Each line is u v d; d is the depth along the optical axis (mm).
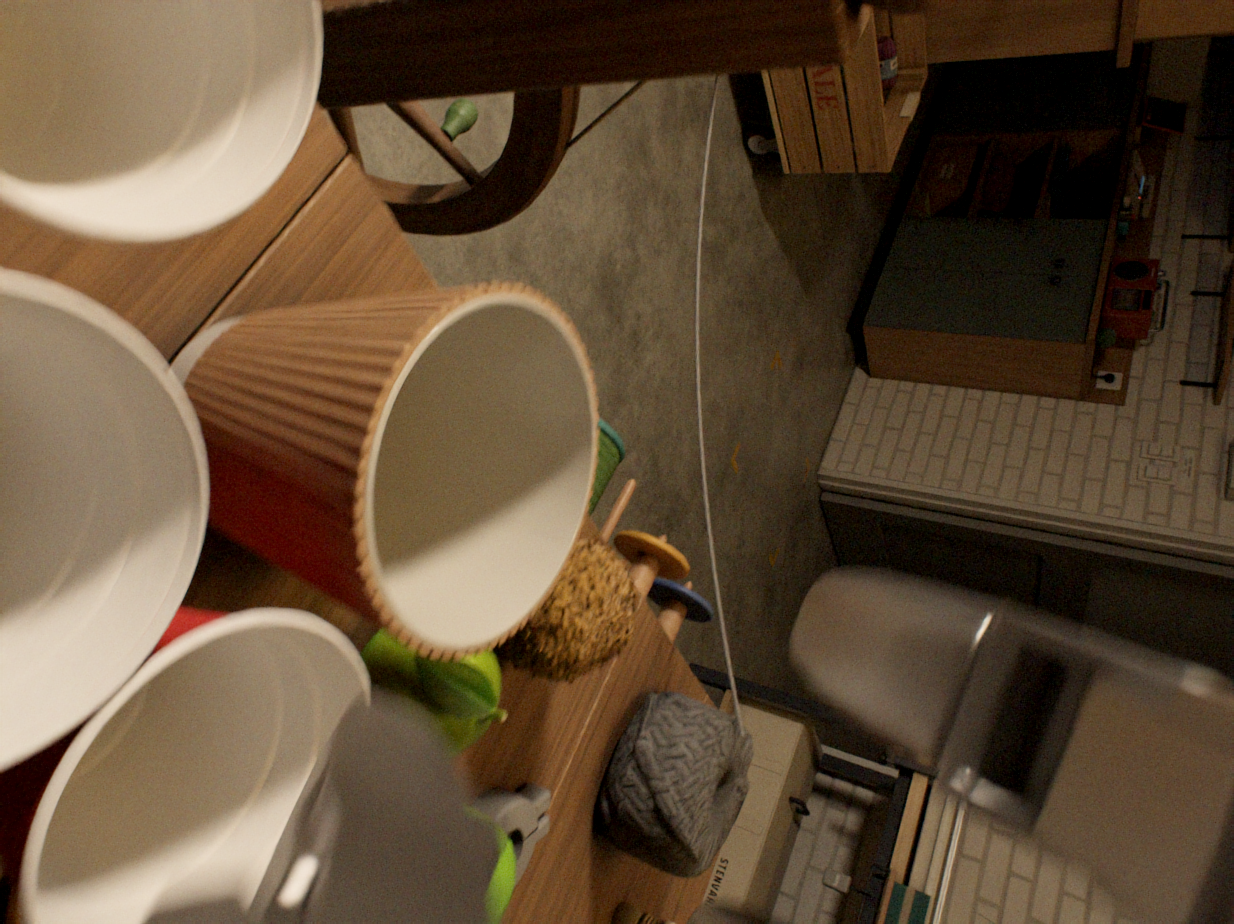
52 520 171
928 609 115
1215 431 2949
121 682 149
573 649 390
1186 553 2835
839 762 2666
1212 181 3612
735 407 2596
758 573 3008
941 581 3689
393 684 320
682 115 2040
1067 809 89
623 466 2052
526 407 279
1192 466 2903
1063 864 97
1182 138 3818
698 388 614
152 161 169
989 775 108
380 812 59
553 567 266
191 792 216
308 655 201
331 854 52
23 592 164
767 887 2310
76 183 166
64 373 155
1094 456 3055
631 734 557
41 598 162
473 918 51
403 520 291
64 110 194
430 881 53
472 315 249
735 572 2810
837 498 3471
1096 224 3256
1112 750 86
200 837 206
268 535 224
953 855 2104
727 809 574
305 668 205
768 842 2248
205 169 163
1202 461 2903
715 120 2194
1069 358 3057
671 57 442
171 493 159
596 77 474
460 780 77
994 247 3369
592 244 1792
